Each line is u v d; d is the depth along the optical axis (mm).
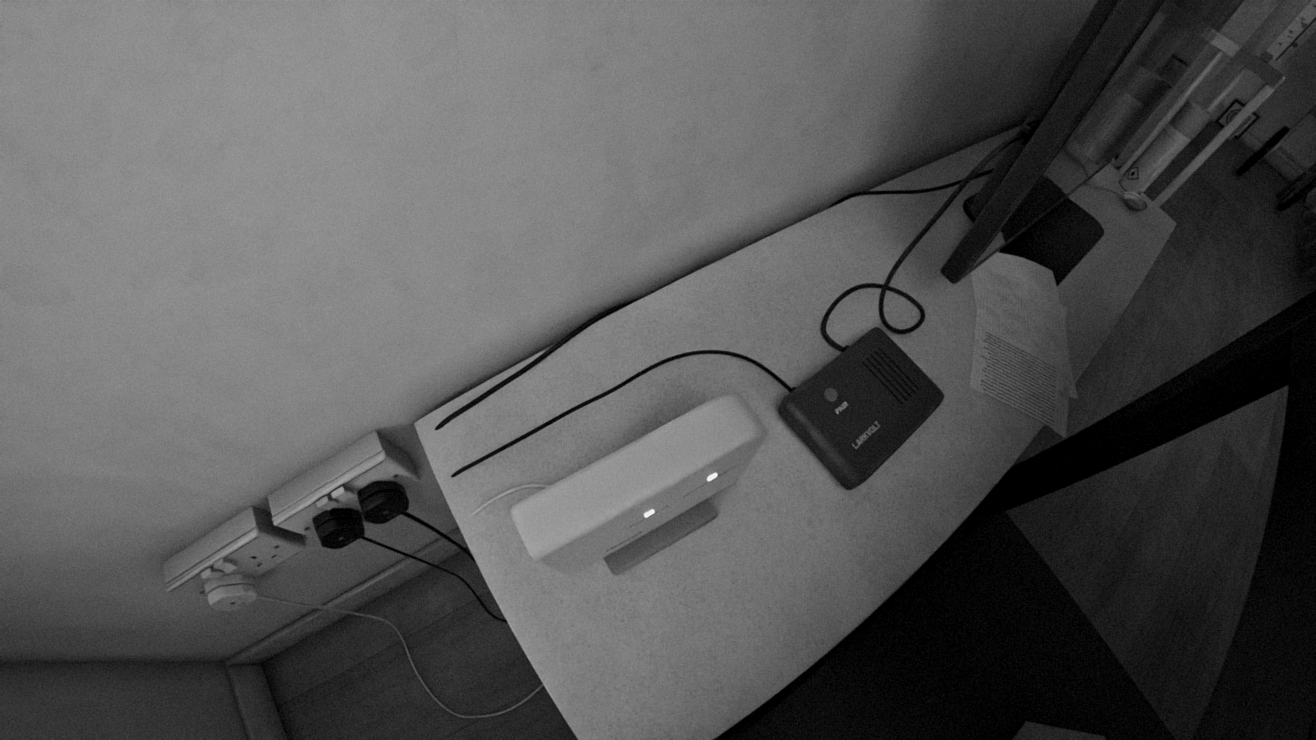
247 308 247
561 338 500
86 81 110
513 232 347
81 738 301
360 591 685
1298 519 123
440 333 384
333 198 236
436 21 193
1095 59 216
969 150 676
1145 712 446
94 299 170
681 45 287
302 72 172
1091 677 483
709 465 278
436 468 411
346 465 407
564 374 457
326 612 670
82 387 193
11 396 160
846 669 520
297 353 301
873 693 503
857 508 398
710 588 367
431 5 185
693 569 375
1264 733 81
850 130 484
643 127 334
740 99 361
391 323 341
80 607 300
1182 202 1479
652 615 357
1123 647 684
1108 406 957
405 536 652
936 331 489
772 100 381
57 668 318
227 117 164
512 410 439
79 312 167
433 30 196
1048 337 490
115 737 341
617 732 313
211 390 268
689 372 460
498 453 419
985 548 586
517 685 703
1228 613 683
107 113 124
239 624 542
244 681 608
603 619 355
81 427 206
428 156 255
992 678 499
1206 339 1083
